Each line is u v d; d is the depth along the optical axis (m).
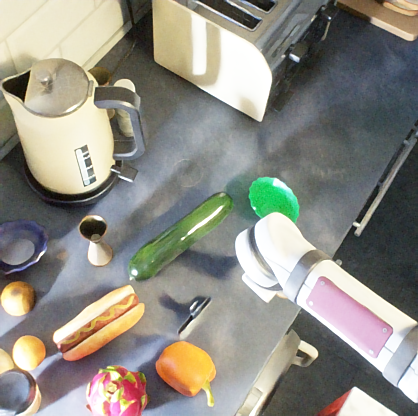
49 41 1.068
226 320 1.014
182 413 0.943
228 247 1.075
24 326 0.991
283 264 0.560
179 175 1.136
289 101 1.228
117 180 1.111
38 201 1.096
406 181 2.225
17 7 0.947
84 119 0.925
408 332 0.489
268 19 1.063
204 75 1.176
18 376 0.851
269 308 1.028
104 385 0.851
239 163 1.155
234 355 0.988
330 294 0.530
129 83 1.067
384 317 0.503
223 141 1.175
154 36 1.174
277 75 1.106
